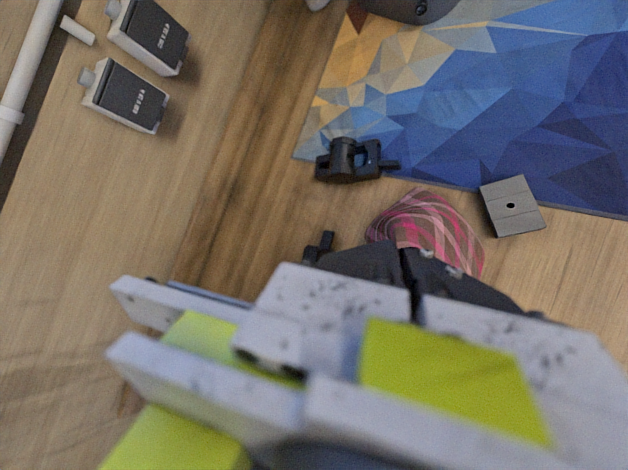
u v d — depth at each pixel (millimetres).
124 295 81
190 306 75
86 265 381
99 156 354
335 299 67
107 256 400
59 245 348
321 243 353
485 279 258
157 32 318
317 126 428
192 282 510
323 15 482
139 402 495
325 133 415
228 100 486
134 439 58
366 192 353
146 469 54
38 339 361
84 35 294
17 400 362
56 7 272
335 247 362
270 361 53
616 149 225
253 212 474
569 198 235
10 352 341
